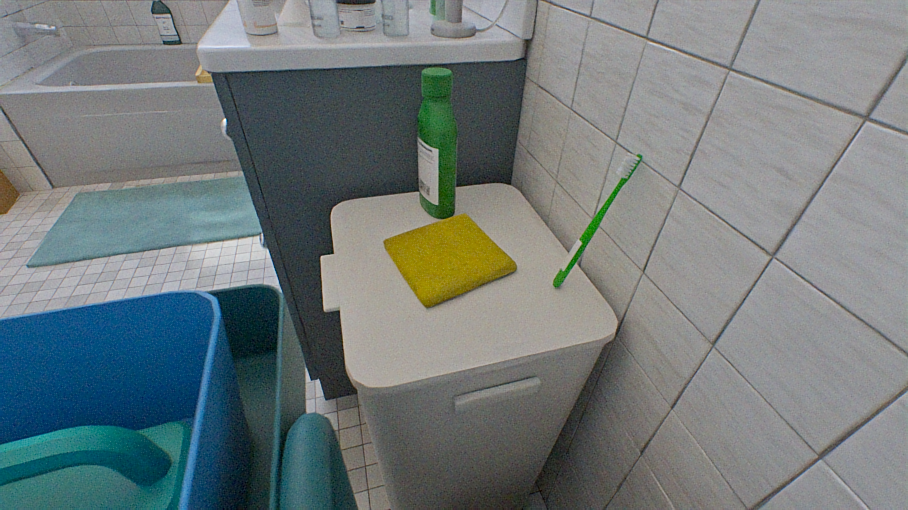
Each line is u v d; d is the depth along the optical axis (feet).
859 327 0.915
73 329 0.742
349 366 1.455
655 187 1.440
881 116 0.823
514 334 1.579
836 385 0.978
